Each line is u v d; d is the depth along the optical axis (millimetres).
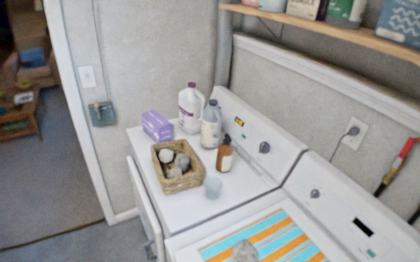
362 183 799
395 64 692
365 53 776
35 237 1524
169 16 1120
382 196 736
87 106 1156
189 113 1133
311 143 981
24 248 1436
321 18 714
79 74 1051
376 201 667
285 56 977
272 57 1056
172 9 1108
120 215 1697
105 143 1322
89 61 1047
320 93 885
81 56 1017
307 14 729
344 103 802
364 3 585
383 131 695
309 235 725
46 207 1758
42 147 2388
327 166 800
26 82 2652
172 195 863
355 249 673
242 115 1147
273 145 979
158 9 1076
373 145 736
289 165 908
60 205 1792
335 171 780
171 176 858
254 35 1283
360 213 675
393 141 671
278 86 1080
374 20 715
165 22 1127
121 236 1624
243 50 1249
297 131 1038
